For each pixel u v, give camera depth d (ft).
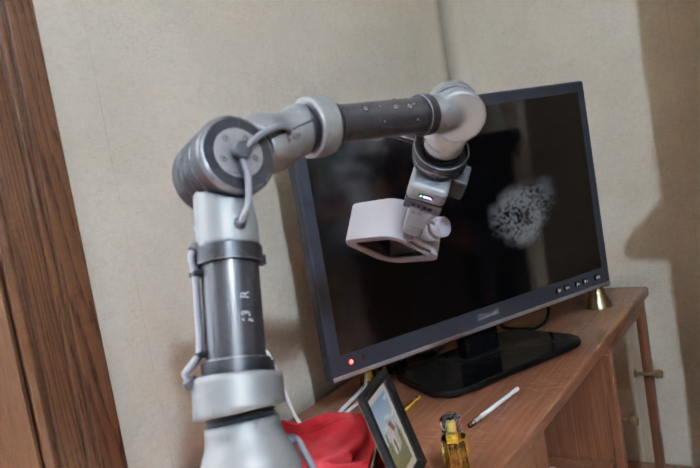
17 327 3.118
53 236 3.268
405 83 6.294
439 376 4.665
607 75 6.298
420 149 2.976
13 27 3.189
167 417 3.793
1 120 3.116
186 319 3.963
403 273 4.476
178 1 4.123
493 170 4.871
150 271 3.785
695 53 5.914
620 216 6.440
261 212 4.560
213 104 4.286
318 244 4.165
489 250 4.847
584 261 5.333
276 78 4.805
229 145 2.080
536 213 5.075
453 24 6.952
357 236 3.500
